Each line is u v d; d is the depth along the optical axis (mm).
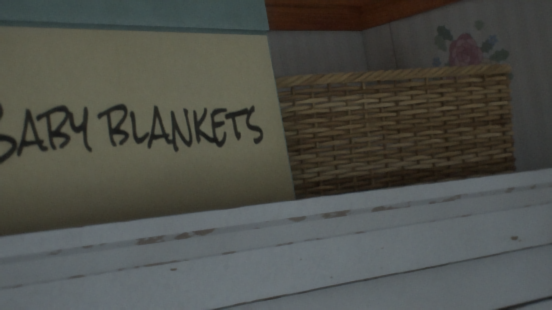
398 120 1454
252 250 1084
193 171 1194
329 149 1390
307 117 1372
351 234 1170
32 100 1068
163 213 1157
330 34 1992
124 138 1137
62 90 1094
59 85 1092
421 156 1470
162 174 1164
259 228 1074
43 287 940
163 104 1180
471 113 1526
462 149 1515
